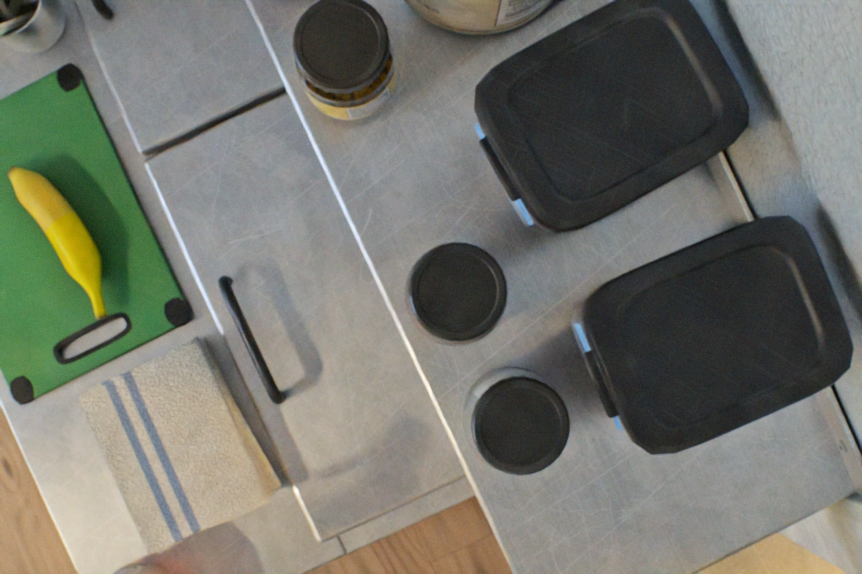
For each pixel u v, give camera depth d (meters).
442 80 0.824
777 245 0.650
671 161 0.651
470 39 0.824
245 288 1.293
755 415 0.647
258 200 1.296
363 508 1.286
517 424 0.712
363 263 1.293
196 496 1.251
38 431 1.319
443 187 0.822
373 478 1.287
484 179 0.822
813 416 0.816
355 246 1.294
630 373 0.648
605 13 0.653
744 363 0.651
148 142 1.299
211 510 1.251
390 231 0.821
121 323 1.321
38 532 2.213
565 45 0.653
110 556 1.314
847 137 0.581
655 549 0.814
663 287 0.652
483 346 0.819
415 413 1.289
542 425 0.712
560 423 0.712
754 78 0.672
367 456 1.288
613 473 0.816
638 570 0.814
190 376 1.256
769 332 0.651
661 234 0.820
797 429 0.816
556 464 0.816
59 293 1.310
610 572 0.814
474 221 0.821
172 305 1.309
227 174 1.297
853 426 0.780
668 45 0.655
